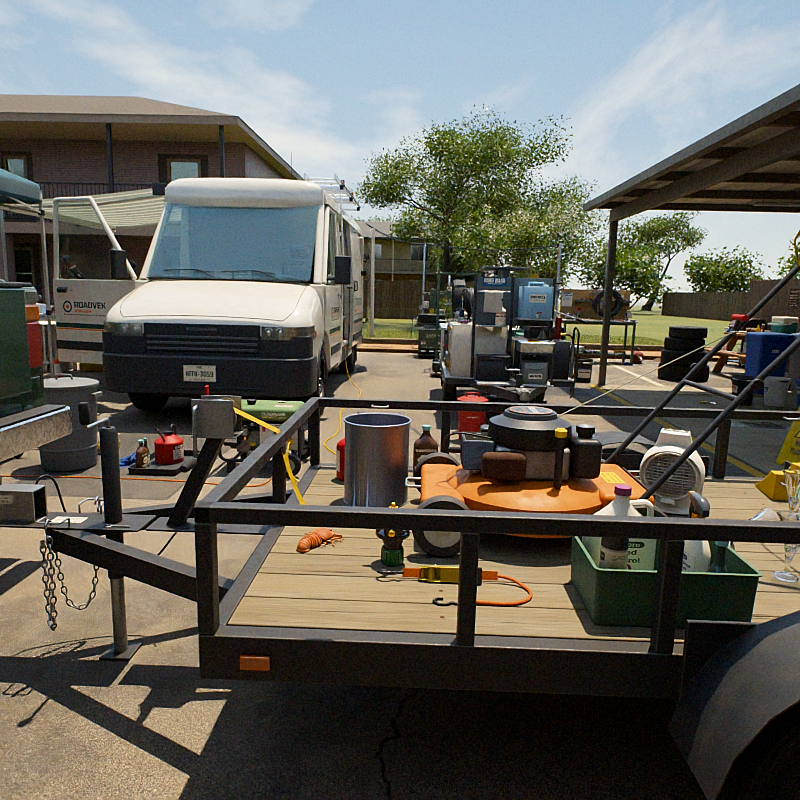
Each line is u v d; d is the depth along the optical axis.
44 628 2.472
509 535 2.116
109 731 1.909
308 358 5.977
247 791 1.694
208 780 1.728
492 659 1.452
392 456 2.311
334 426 6.306
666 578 1.404
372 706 2.054
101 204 7.956
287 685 2.153
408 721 1.986
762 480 2.840
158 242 6.922
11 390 2.768
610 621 1.544
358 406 2.868
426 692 2.133
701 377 10.388
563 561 1.919
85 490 4.149
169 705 2.035
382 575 1.794
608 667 1.446
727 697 1.314
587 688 1.456
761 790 1.255
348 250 9.281
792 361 9.369
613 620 1.543
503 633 1.502
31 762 1.778
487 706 2.068
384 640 1.463
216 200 7.044
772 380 8.133
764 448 5.813
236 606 1.606
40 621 2.523
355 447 2.315
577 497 1.941
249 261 8.013
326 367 7.033
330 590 1.696
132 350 5.948
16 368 2.797
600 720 2.013
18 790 1.678
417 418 6.813
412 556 1.928
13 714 1.974
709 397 8.799
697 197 8.168
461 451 2.139
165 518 2.275
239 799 1.667
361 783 1.731
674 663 1.438
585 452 2.003
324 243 6.957
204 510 1.413
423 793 1.702
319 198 7.079
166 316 5.901
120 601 2.271
